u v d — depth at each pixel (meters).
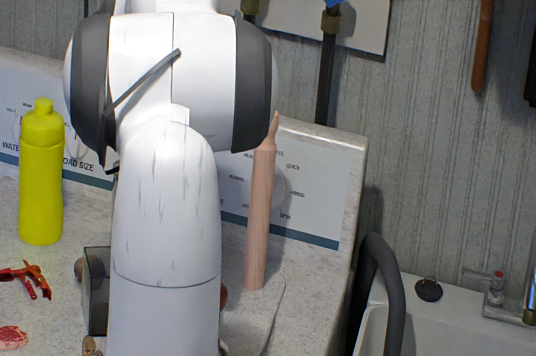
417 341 2.196
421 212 2.261
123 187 1.222
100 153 1.266
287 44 2.226
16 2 2.323
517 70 2.145
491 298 2.199
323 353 1.938
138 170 1.207
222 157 2.137
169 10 1.325
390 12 2.166
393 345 2.120
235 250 2.145
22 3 2.321
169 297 1.215
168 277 1.211
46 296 1.947
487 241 2.248
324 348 1.948
